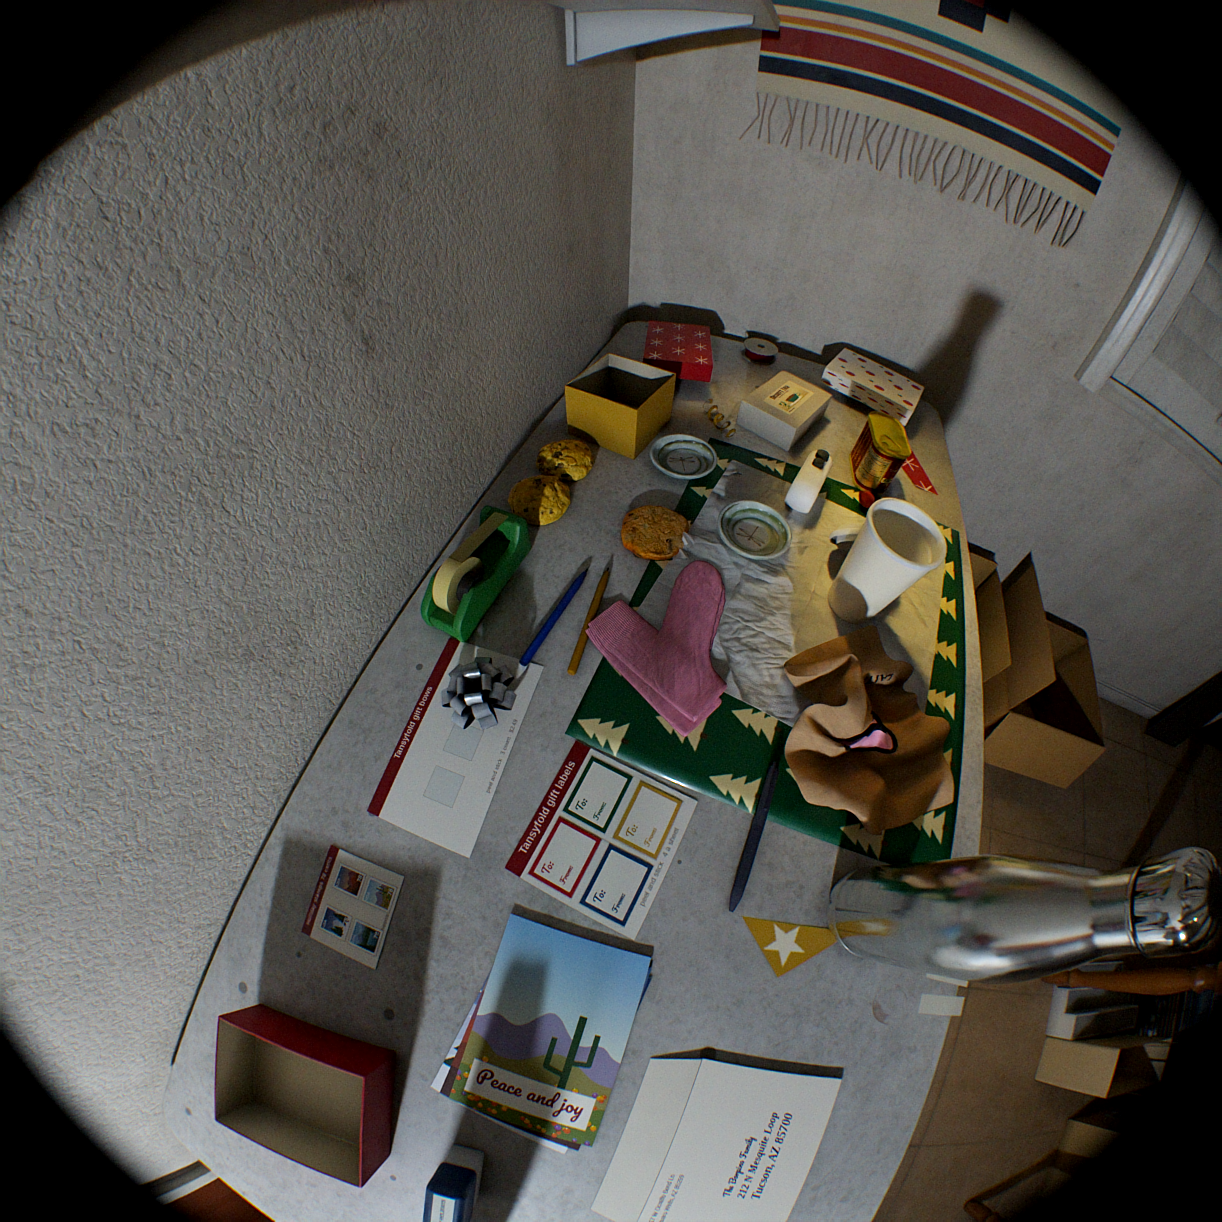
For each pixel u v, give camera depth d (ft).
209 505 0.813
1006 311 1.841
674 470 1.950
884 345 2.424
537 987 0.994
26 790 0.461
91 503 0.543
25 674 0.462
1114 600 2.863
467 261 1.298
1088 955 0.356
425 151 0.897
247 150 0.498
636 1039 0.930
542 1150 0.754
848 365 2.292
